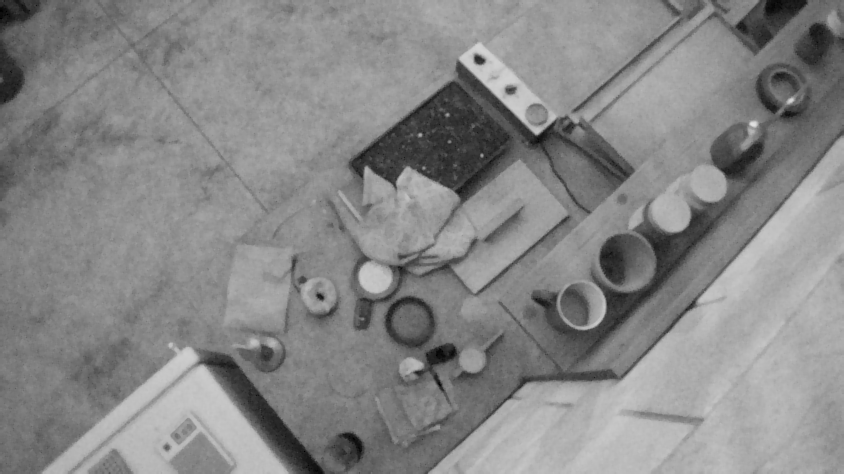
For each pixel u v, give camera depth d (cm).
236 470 130.5
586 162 150.6
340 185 147.8
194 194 236.6
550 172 149.7
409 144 146.0
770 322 48.9
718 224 95.5
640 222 94.3
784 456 30.3
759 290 58.2
